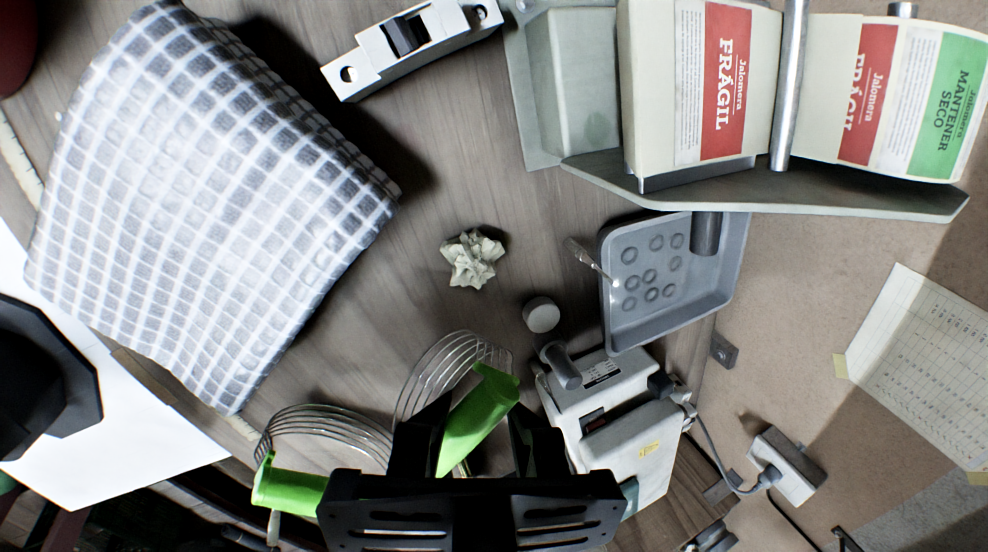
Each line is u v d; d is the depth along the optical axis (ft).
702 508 1.871
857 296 0.901
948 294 0.640
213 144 0.269
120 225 0.230
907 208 0.328
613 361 1.103
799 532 1.462
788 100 0.390
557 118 0.573
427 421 0.562
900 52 0.276
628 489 1.017
